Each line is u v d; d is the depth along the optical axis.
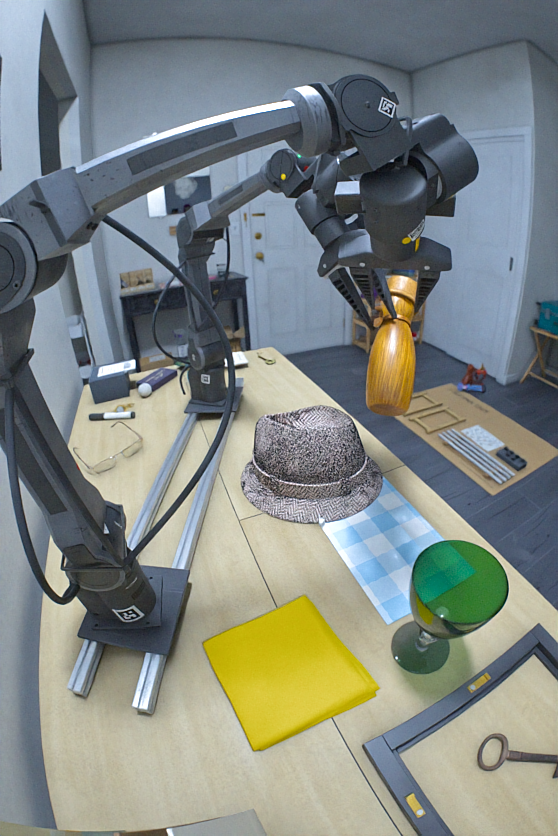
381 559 0.474
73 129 1.357
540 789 0.154
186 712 0.291
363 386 2.697
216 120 0.178
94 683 0.307
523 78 1.458
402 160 0.221
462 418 2.186
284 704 0.297
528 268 2.170
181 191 2.310
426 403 2.417
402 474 0.639
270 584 0.451
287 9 1.411
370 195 0.240
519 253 2.166
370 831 0.166
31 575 0.435
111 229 2.253
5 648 0.287
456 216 2.668
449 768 0.213
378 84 0.182
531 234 2.034
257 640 0.371
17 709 0.242
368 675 0.325
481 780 0.191
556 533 1.302
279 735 0.265
